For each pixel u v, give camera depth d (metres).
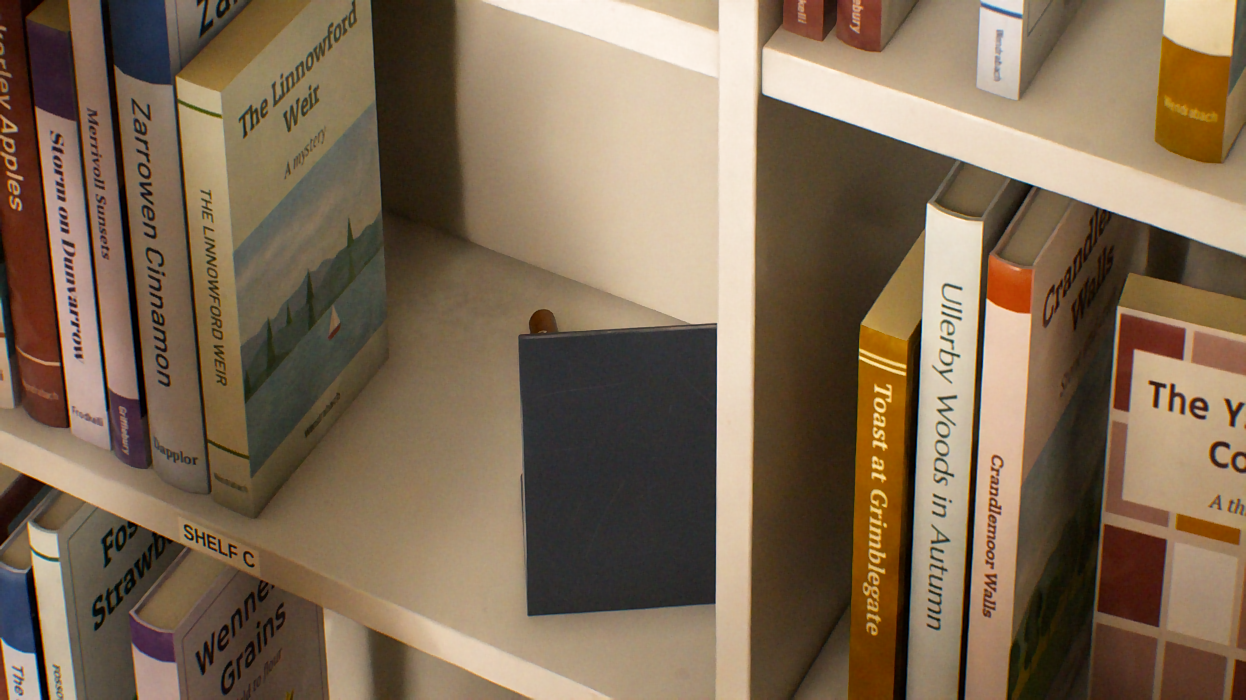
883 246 1.398
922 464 1.286
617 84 1.580
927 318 1.253
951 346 1.250
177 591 1.622
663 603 1.459
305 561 1.489
